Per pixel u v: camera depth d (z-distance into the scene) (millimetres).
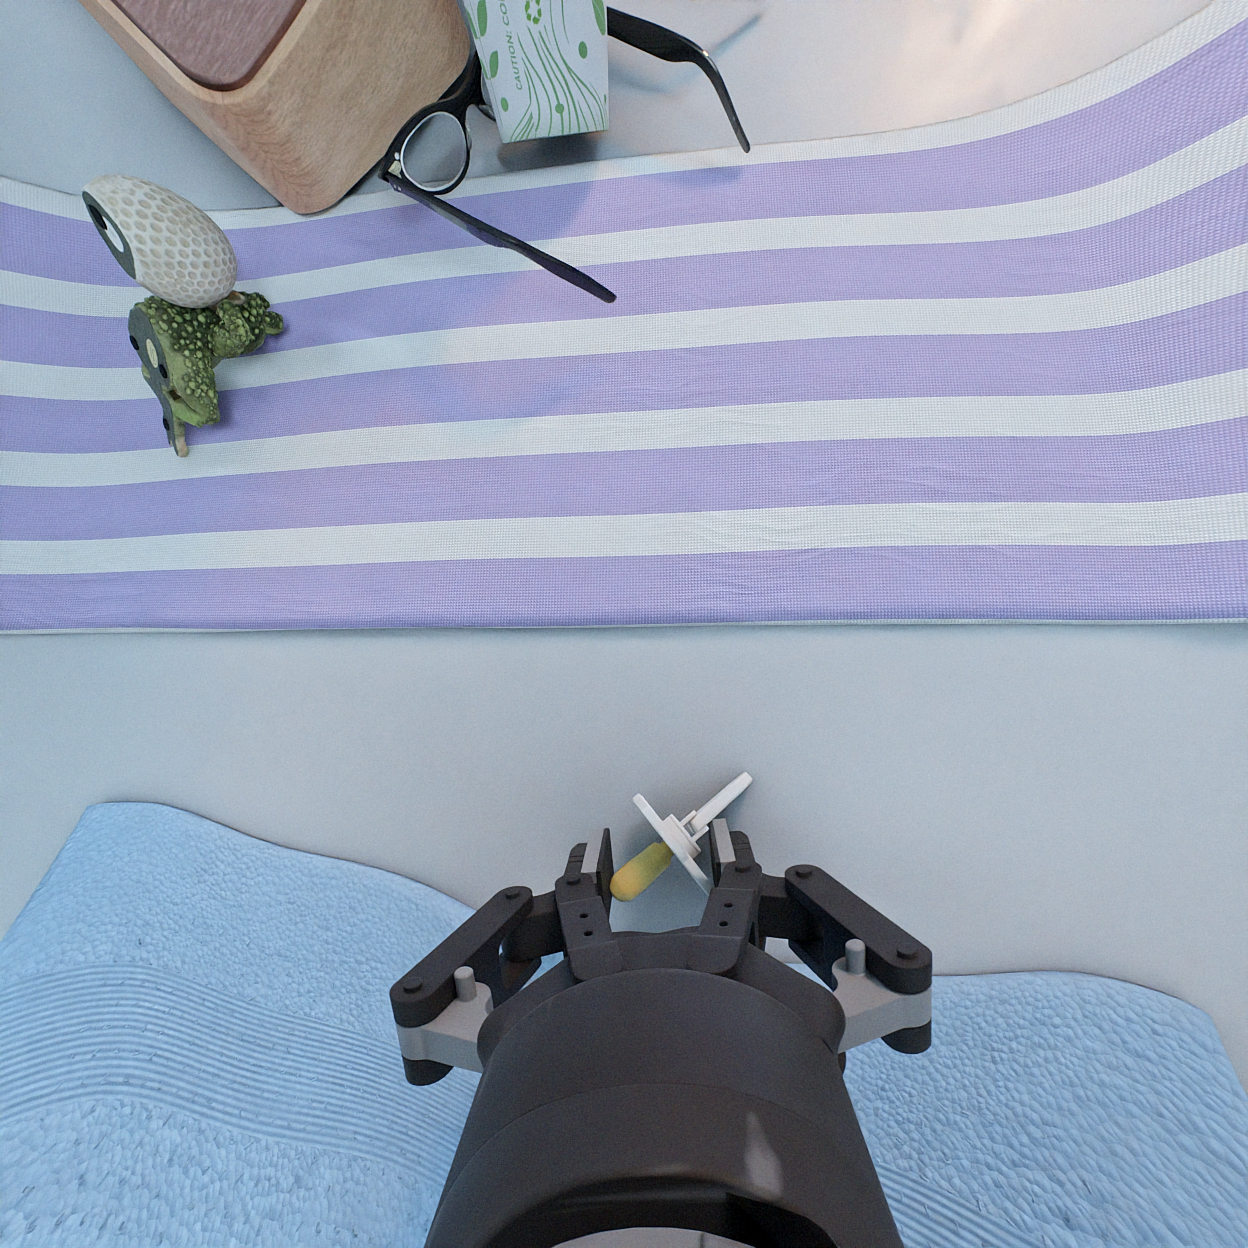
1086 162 287
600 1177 80
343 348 329
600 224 319
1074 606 253
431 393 315
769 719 267
